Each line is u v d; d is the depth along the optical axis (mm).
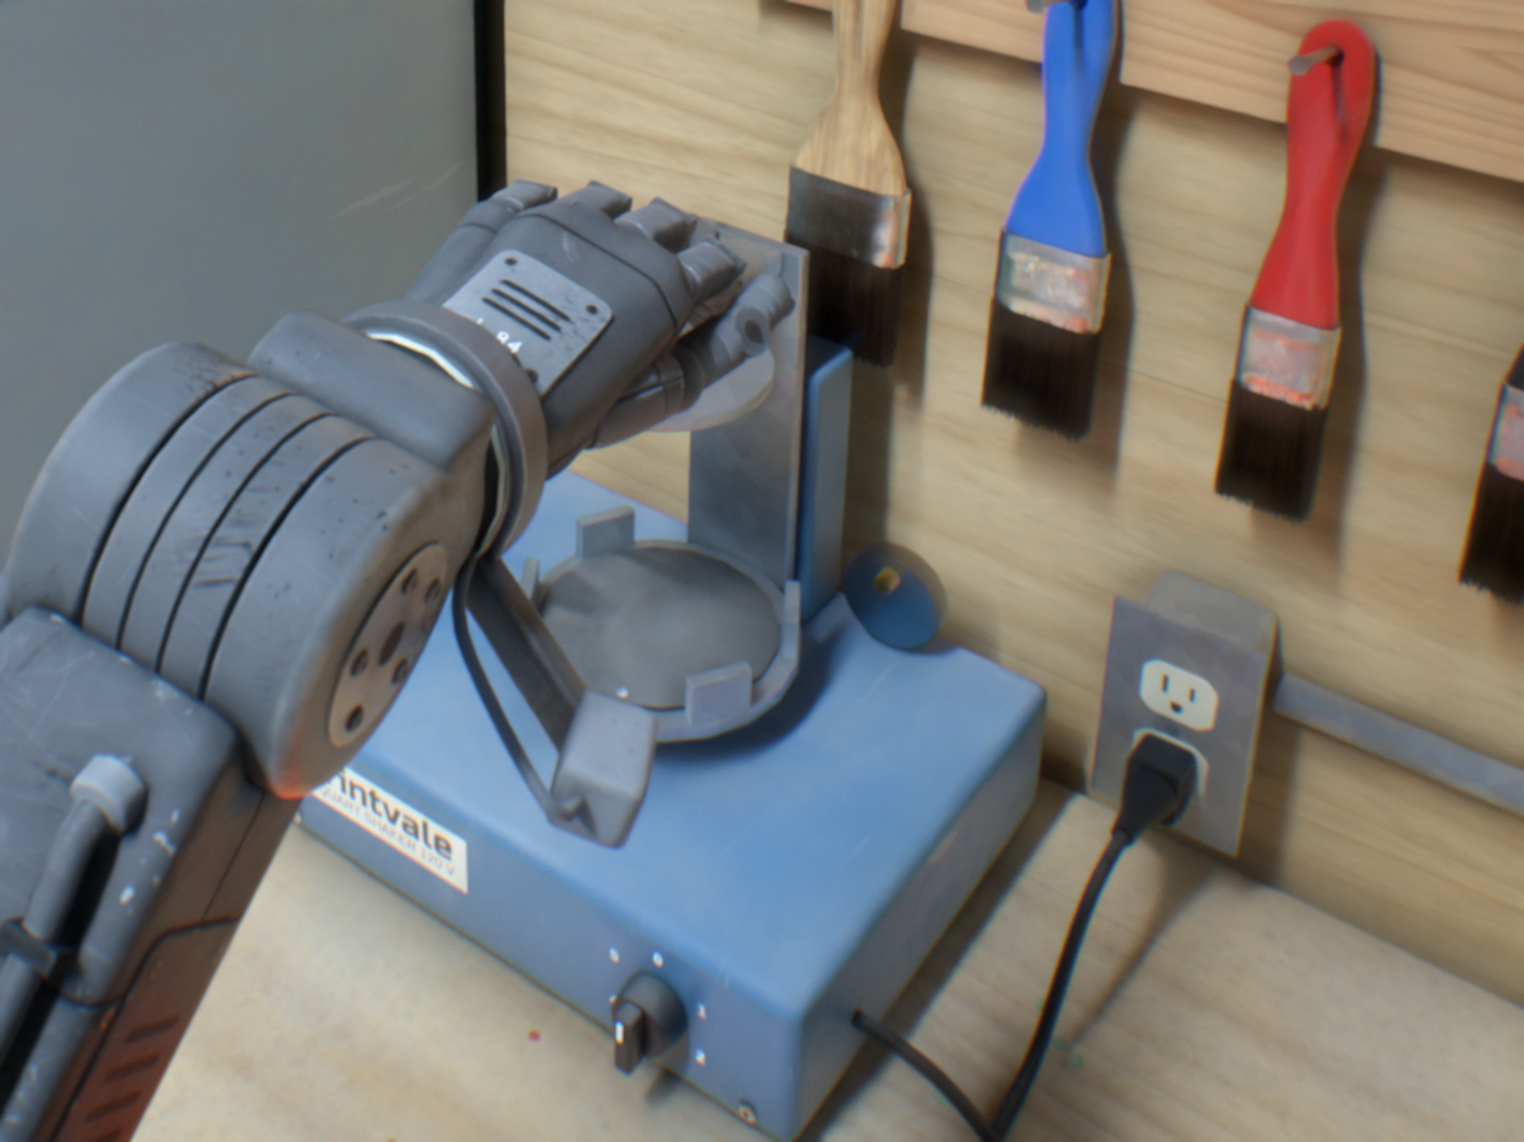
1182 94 803
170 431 355
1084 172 826
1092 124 821
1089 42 806
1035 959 861
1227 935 872
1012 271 856
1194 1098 794
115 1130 346
